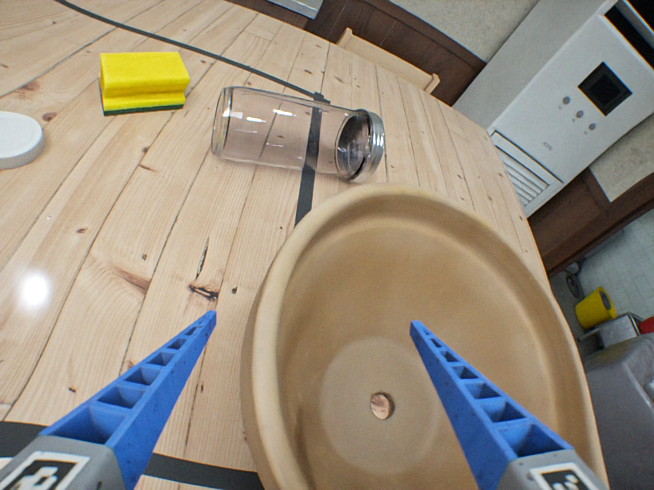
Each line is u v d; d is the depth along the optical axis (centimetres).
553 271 134.2
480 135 79.6
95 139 29.2
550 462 6.4
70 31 36.1
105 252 24.3
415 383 29.8
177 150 33.5
